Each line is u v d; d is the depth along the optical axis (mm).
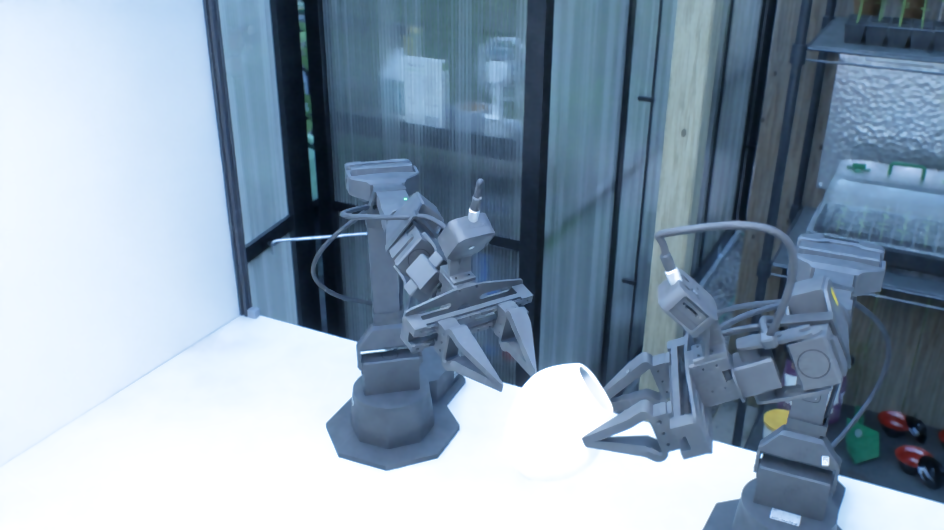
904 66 2443
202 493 1313
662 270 1861
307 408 1514
